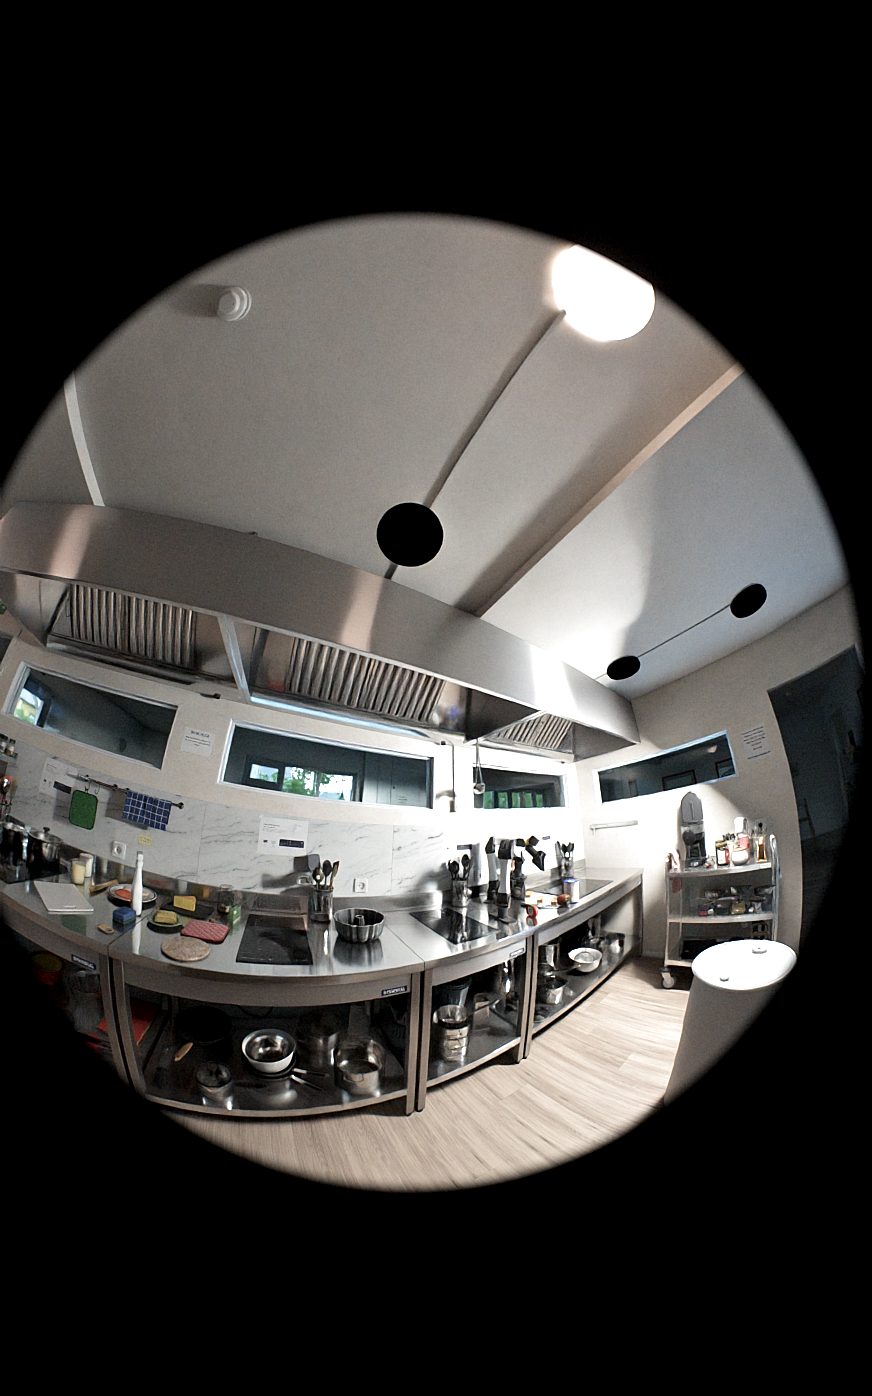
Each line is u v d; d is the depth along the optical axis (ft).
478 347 1.414
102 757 3.269
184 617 3.878
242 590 2.807
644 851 6.157
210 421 1.821
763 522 1.648
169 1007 2.178
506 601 4.269
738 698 4.427
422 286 0.944
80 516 1.834
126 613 3.372
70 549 1.716
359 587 3.635
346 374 1.676
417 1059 2.229
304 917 3.932
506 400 1.838
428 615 4.062
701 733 5.360
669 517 2.330
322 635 3.114
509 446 2.276
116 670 3.766
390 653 3.481
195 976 1.655
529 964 3.411
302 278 0.778
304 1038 2.527
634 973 4.215
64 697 6.425
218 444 2.088
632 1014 2.835
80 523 1.828
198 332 0.933
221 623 2.774
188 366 1.201
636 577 3.352
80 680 3.391
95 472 1.718
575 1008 3.715
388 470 2.650
